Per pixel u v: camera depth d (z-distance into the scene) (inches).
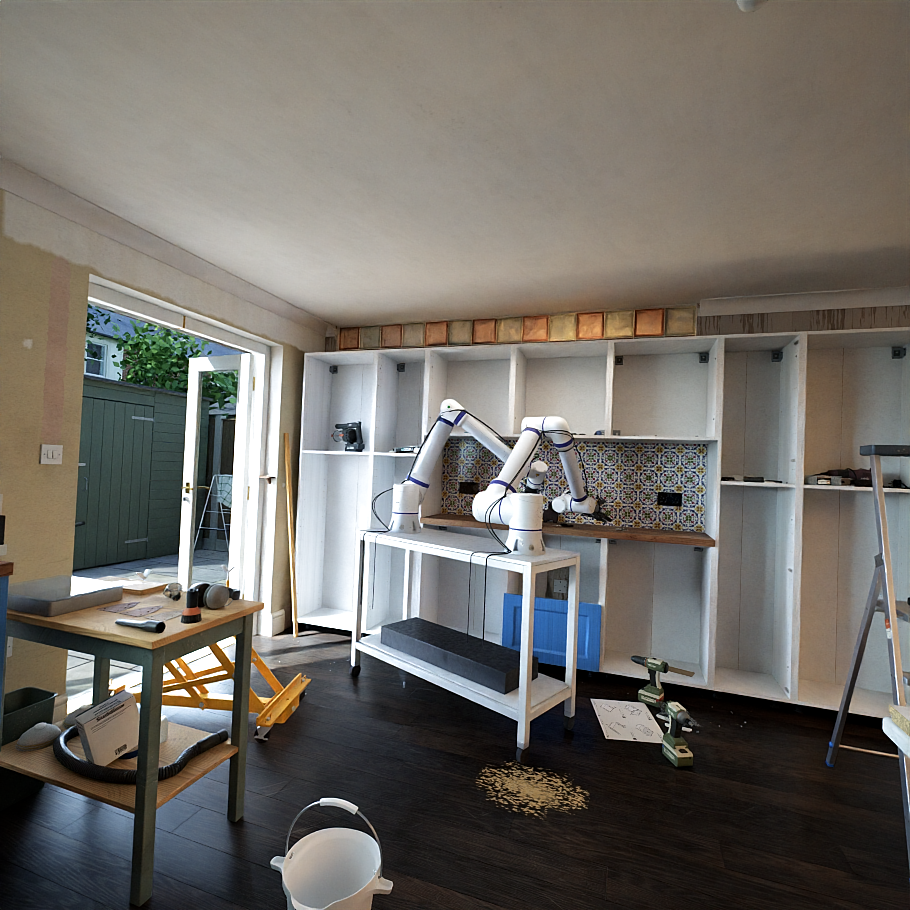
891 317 113.70
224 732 69.34
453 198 82.23
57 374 87.03
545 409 137.51
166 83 59.46
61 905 54.71
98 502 216.93
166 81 59.15
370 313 146.53
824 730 100.35
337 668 120.98
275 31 51.65
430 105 61.31
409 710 101.61
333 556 157.64
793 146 66.09
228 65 56.36
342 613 152.72
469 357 141.22
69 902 55.11
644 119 62.22
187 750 64.81
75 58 56.25
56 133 69.63
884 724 43.42
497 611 139.99
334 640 140.03
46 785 74.28
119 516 226.12
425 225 91.81
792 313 120.08
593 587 131.85
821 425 116.54
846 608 113.80
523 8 47.95
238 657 68.97
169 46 54.08
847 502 114.41
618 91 57.85
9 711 74.65
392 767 82.18
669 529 127.00
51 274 85.64
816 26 48.59
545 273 111.74
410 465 150.09
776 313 121.14
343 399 158.36
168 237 101.22
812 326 118.63
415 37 51.68
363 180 78.08
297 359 149.26
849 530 114.11
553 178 75.49
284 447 144.92
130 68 57.38
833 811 75.66
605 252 99.94
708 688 110.05
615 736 94.76
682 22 48.74
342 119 64.44
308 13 49.42
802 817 74.02
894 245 92.14
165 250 104.83
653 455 128.81
